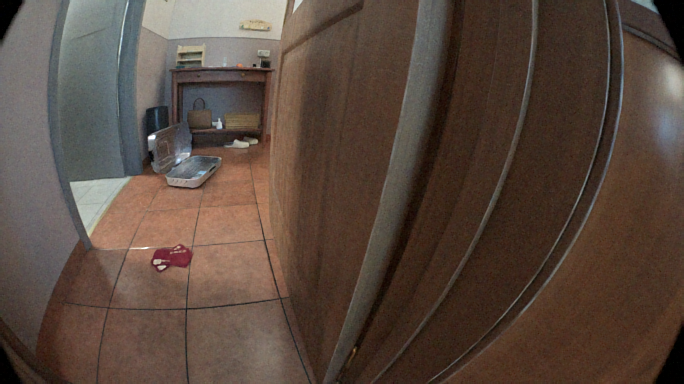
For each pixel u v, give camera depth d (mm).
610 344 63
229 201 1210
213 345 492
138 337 408
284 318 640
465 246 149
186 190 1232
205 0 1432
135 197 1042
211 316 578
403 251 244
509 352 187
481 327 138
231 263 806
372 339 294
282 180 688
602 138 63
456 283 167
